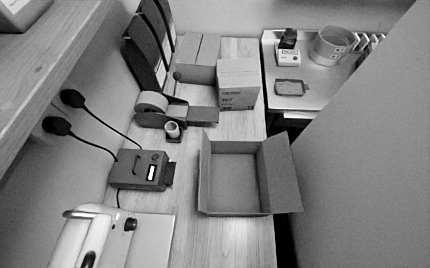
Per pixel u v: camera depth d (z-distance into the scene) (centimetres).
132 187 64.0
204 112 79.4
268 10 103.3
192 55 88.2
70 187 52.8
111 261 47.0
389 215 29.3
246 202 67.2
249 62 80.7
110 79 68.6
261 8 102.6
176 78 69.3
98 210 42.2
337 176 42.4
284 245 117.4
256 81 75.0
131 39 68.3
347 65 104.7
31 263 42.8
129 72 82.0
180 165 74.6
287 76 100.1
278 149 59.0
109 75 67.9
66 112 44.8
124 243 53.1
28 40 24.9
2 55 23.4
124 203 67.3
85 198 59.0
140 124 80.1
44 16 27.9
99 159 64.9
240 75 76.6
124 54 77.2
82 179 57.3
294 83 96.1
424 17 25.2
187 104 80.5
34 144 42.0
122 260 52.5
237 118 86.2
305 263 56.1
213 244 61.0
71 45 25.1
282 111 91.4
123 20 75.1
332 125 44.9
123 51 76.3
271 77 99.7
